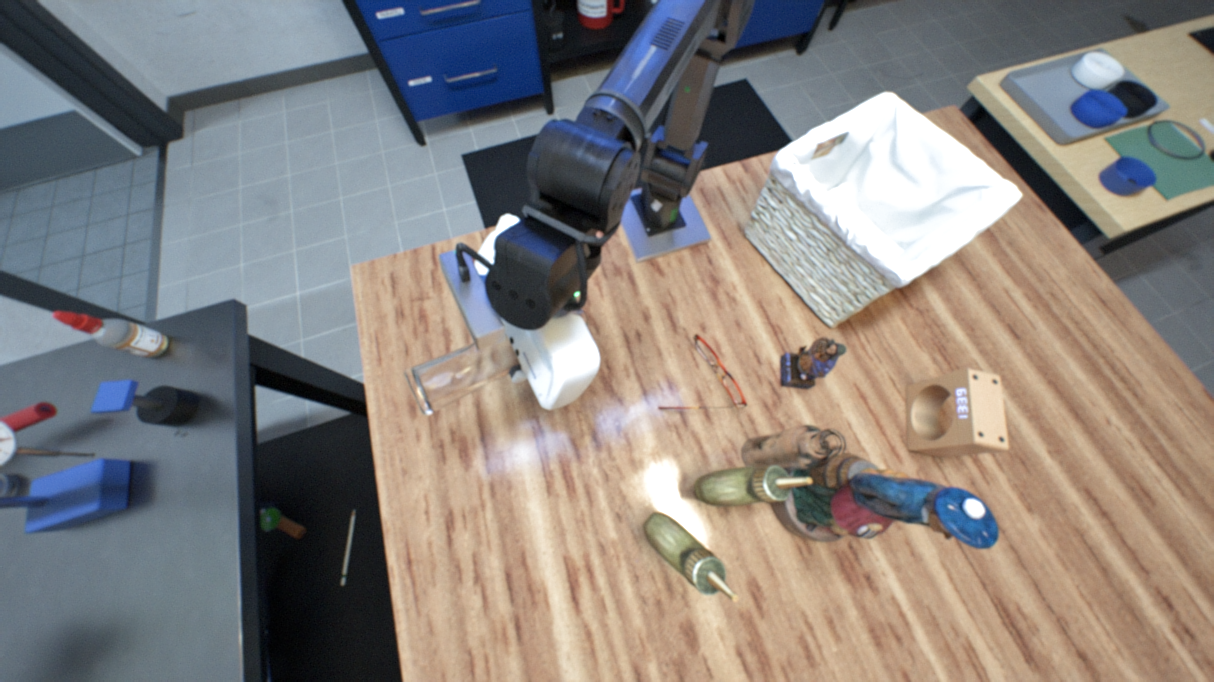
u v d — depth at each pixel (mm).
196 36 1706
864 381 682
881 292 572
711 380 678
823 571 576
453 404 656
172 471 572
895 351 703
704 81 511
